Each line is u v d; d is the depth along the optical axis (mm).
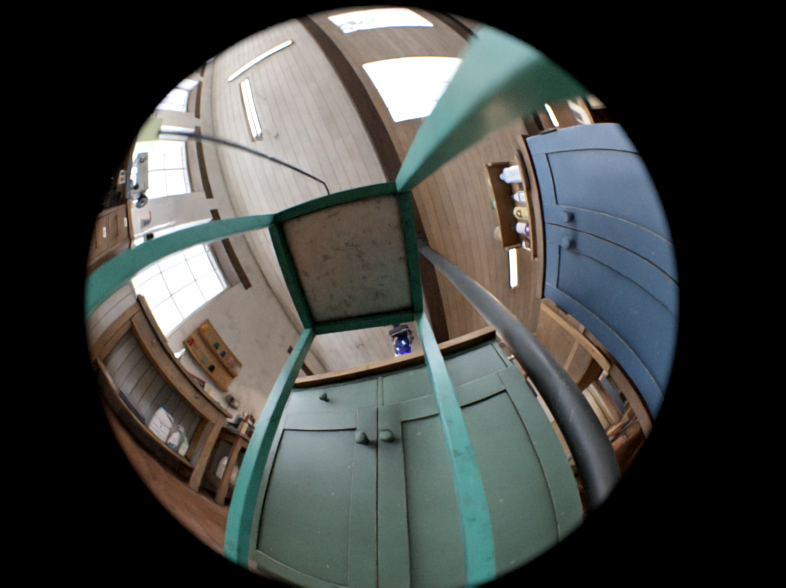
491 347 528
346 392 592
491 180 741
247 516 74
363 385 598
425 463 298
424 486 247
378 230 415
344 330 518
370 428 421
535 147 234
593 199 153
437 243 2444
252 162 1722
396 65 1062
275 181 1937
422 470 284
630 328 115
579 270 284
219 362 1406
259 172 1827
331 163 1890
